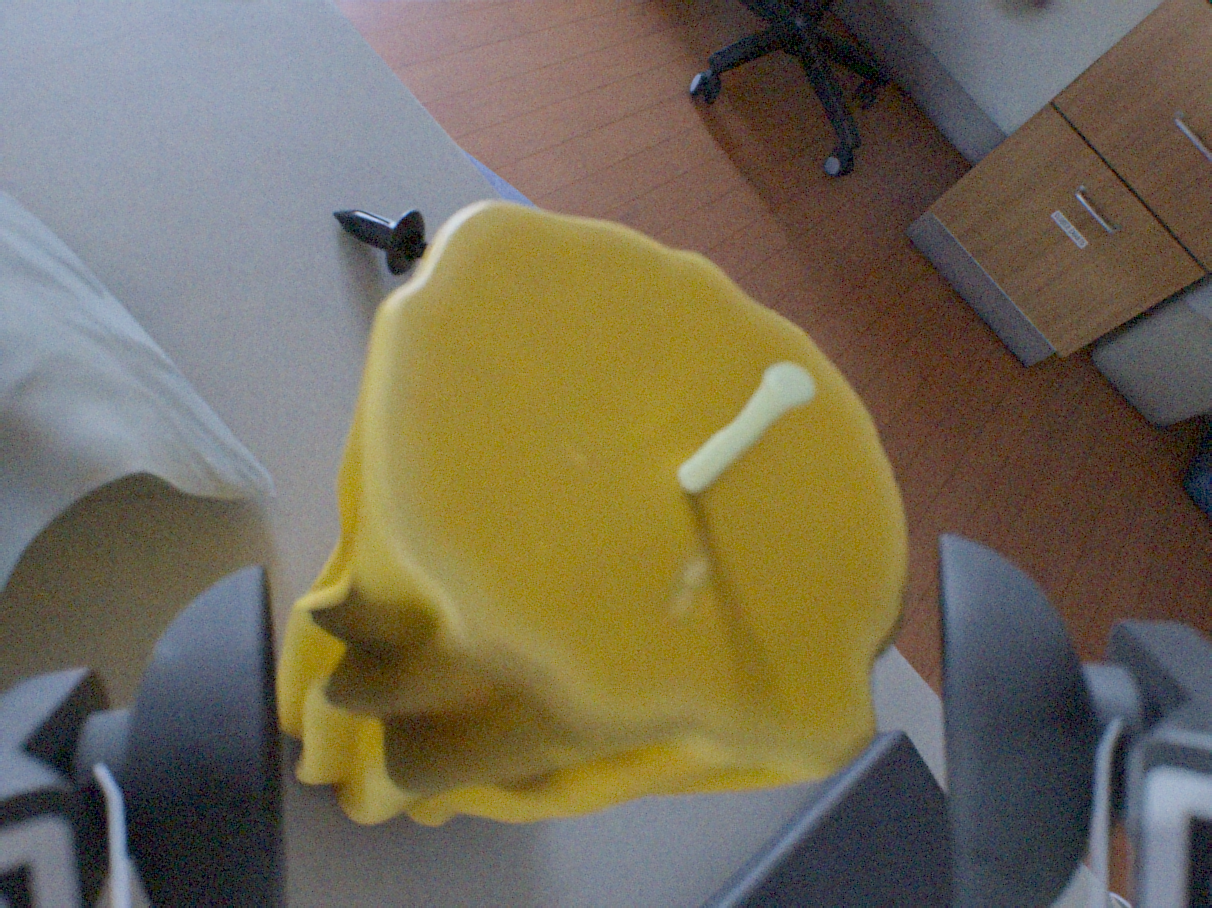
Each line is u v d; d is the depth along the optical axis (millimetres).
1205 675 67
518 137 1410
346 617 92
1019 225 1640
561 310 94
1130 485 1830
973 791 69
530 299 93
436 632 77
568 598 79
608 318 97
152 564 181
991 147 2138
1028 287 1687
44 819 55
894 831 223
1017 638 74
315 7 278
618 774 90
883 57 2189
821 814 215
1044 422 1782
